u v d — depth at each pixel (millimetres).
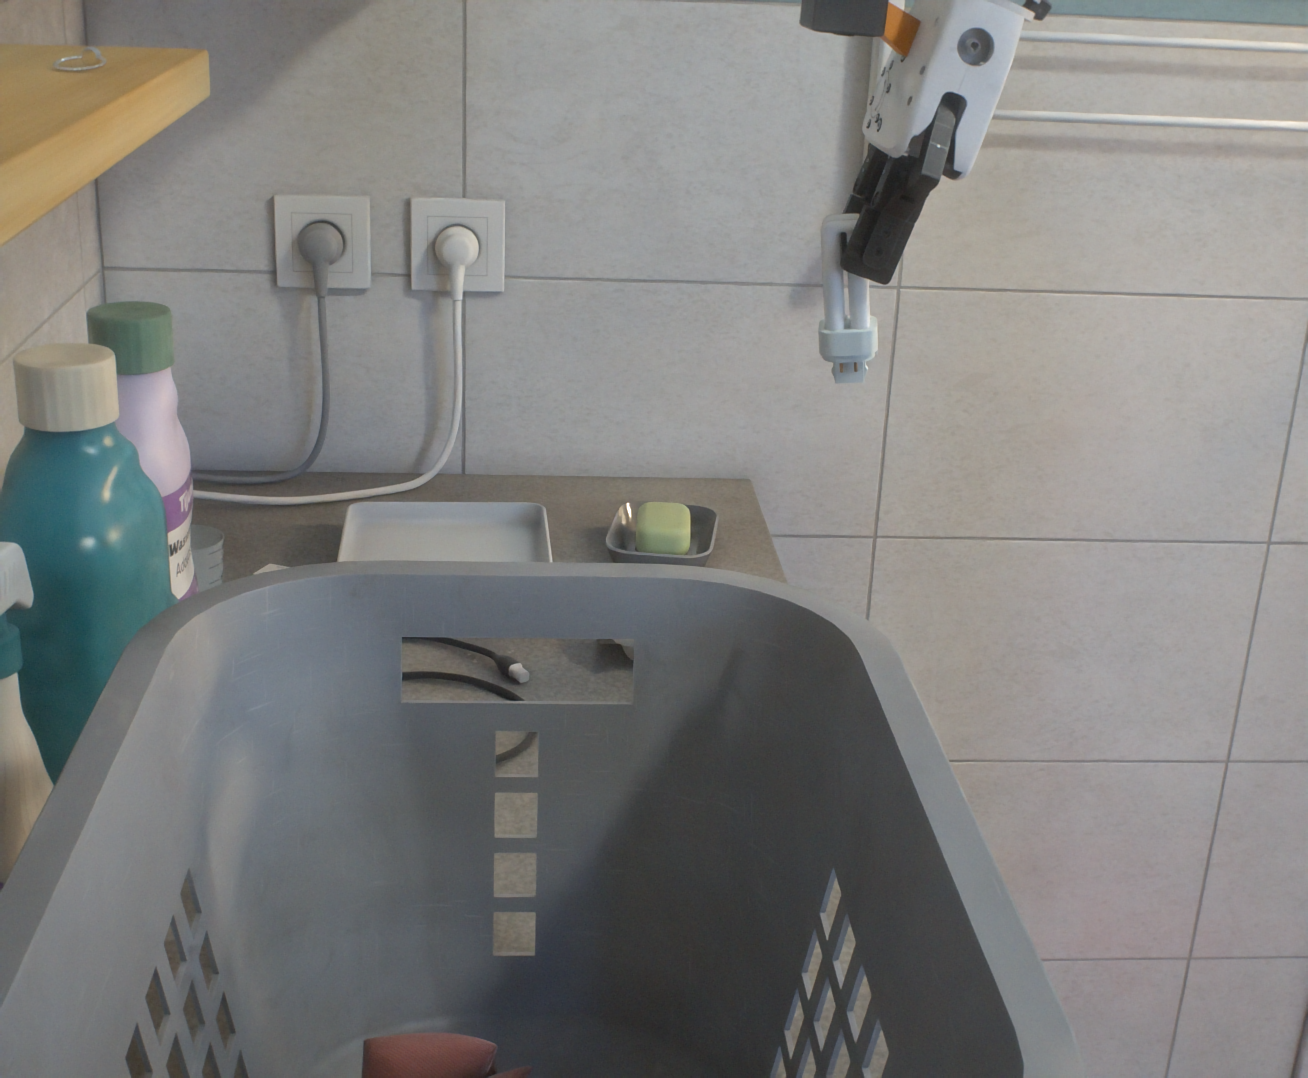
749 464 1640
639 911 841
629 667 1246
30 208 502
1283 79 1534
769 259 1567
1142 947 1880
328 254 1507
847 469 1648
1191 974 1899
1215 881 1854
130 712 664
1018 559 1695
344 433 1604
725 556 1455
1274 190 1572
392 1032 839
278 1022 788
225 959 735
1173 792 1808
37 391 916
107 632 924
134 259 1531
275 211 1515
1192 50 1519
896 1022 605
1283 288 1607
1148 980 1898
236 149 1500
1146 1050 1935
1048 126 1537
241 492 1553
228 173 1508
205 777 743
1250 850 1842
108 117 594
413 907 836
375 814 822
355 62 1479
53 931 540
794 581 1689
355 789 817
